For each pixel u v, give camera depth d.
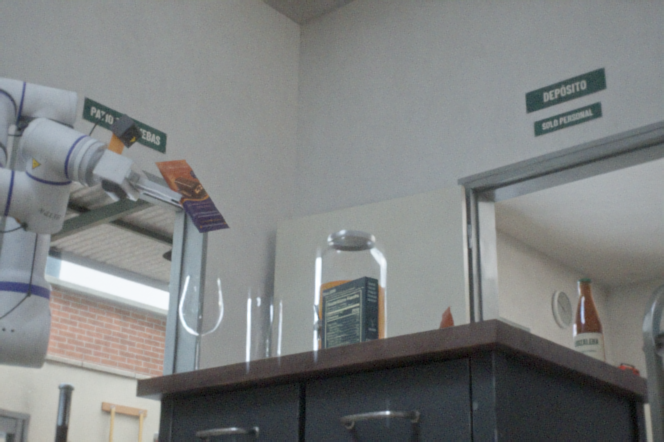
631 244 6.420
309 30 4.843
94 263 7.471
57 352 10.660
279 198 4.458
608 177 5.330
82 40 3.705
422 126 4.134
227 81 4.349
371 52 4.488
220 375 1.656
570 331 6.697
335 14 4.745
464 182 3.886
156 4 4.086
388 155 4.218
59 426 6.855
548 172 3.685
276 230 4.389
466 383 1.365
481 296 3.723
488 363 1.349
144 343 11.704
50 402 7.505
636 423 1.730
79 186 5.980
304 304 4.033
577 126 3.605
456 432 1.351
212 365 3.875
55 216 1.921
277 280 4.153
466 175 3.893
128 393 8.149
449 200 3.819
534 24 3.887
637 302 7.204
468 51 4.084
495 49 3.987
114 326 11.393
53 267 12.202
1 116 2.184
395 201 3.958
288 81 4.718
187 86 4.129
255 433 1.607
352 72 4.534
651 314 0.829
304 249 4.130
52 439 7.439
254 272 4.205
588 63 3.654
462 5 4.187
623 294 7.302
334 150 4.458
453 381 1.381
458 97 4.046
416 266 3.800
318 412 1.535
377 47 4.471
